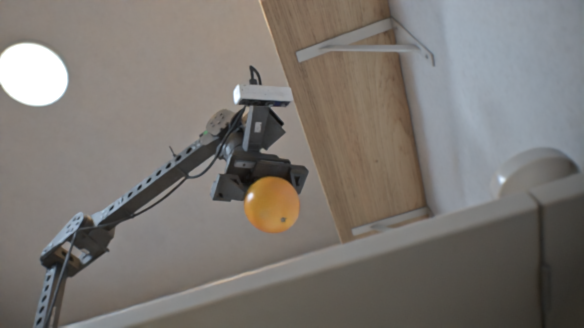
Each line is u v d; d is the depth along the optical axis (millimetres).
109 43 2117
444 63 748
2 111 2274
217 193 755
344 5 919
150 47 2134
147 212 2635
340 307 436
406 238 404
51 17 2047
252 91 758
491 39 571
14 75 2137
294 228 2739
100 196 2565
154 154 2436
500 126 630
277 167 773
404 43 916
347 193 1164
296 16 927
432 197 1122
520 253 409
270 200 693
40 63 2112
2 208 2582
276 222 694
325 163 1114
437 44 749
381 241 411
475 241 399
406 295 431
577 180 388
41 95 2195
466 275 421
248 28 2105
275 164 770
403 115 1054
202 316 435
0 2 2005
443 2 670
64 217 2632
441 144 910
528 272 422
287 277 418
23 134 2345
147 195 998
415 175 1143
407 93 1020
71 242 982
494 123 645
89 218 1052
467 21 617
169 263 2849
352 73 996
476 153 748
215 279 2936
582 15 401
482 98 655
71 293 2953
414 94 970
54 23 2061
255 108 780
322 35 949
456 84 730
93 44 2117
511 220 388
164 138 2388
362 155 1106
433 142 957
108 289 2947
